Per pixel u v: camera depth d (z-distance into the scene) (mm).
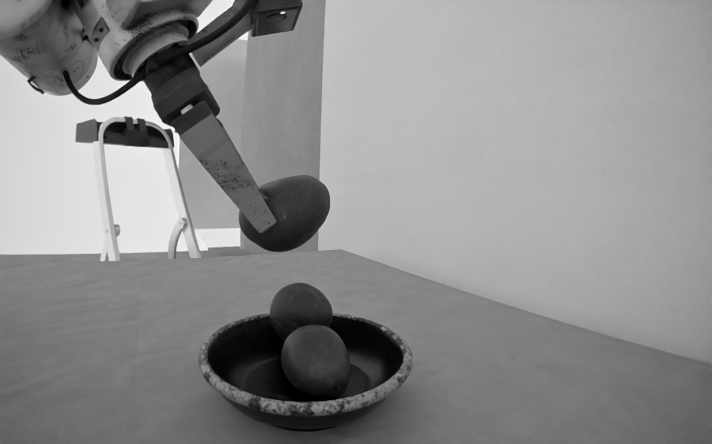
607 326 545
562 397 324
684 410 242
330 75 1572
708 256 387
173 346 445
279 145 3935
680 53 408
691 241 415
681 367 325
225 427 289
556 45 632
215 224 7866
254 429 291
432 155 999
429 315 615
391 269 970
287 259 1064
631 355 389
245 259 1037
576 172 617
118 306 565
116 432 250
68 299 558
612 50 524
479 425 297
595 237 581
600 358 398
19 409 234
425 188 1028
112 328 471
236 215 8092
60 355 358
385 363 371
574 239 622
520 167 739
